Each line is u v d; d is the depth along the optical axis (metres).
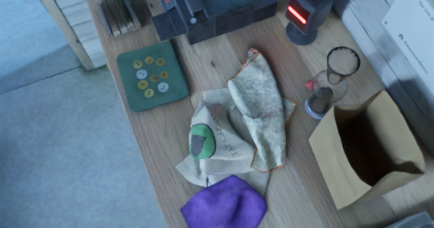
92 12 1.031
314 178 0.860
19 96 1.915
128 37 1.001
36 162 1.783
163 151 0.880
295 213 0.830
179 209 0.830
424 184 0.858
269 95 0.923
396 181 0.713
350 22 0.999
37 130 1.845
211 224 0.791
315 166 0.871
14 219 1.682
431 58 0.761
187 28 0.928
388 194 0.848
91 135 1.839
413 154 0.700
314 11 0.856
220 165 0.851
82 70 1.977
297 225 0.820
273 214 0.828
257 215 0.822
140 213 1.698
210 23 0.941
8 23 2.086
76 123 1.862
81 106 1.898
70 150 1.808
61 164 1.781
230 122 0.911
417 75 0.831
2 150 1.804
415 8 0.751
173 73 0.946
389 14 0.830
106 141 1.828
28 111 1.884
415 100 0.868
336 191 0.801
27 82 1.946
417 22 0.760
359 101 0.937
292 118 0.917
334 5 1.041
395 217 0.831
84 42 1.778
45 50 2.021
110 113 1.885
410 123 0.917
